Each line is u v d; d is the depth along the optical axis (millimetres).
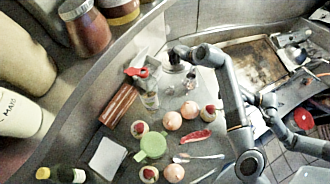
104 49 266
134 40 651
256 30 1060
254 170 311
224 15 855
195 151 650
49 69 223
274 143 1430
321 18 1010
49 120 211
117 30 287
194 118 714
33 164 195
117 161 617
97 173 618
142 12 310
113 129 704
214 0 726
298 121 1260
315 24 1025
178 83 797
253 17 927
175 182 595
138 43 689
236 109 412
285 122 1474
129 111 746
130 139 687
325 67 1051
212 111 658
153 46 821
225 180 1123
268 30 1104
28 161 185
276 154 1368
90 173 616
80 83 241
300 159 1305
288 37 1003
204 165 619
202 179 571
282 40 987
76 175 492
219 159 625
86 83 255
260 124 982
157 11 332
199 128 693
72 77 245
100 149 642
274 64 1009
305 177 395
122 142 670
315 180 367
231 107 429
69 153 569
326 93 1203
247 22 967
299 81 1116
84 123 602
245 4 792
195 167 619
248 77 964
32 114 189
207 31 944
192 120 711
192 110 654
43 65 207
